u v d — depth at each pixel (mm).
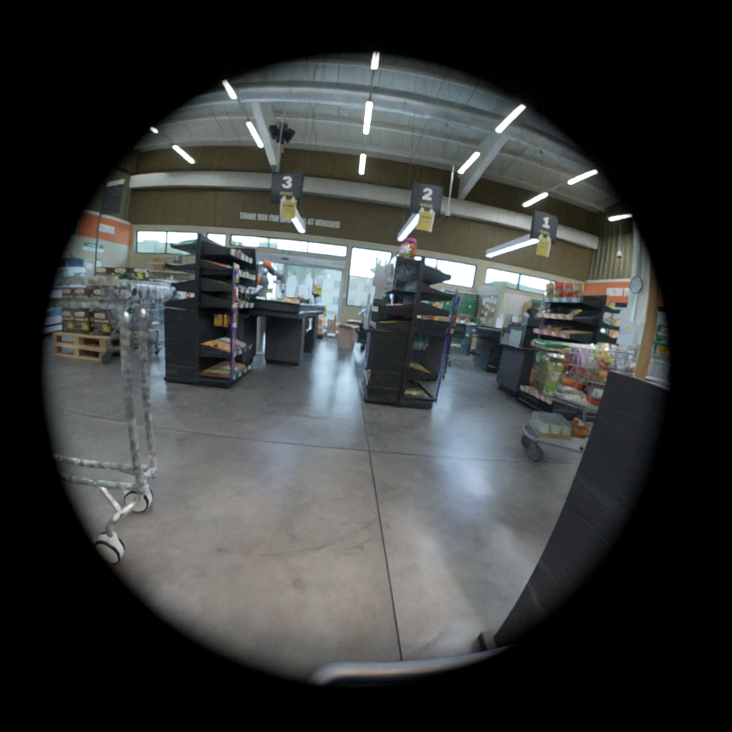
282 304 3171
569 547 505
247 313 3402
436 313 2574
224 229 9133
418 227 3975
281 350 3833
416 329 2602
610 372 479
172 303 2469
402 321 2581
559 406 2816
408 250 2475
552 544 557
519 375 3523
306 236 9299
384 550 1048
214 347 2616
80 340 2925
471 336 5393
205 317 2648
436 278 2502
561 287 2851
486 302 9047
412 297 2683
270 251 9368
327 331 7833
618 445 441
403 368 2672
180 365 2593
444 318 3474
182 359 2580
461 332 3304
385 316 3263
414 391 2836
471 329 5295
